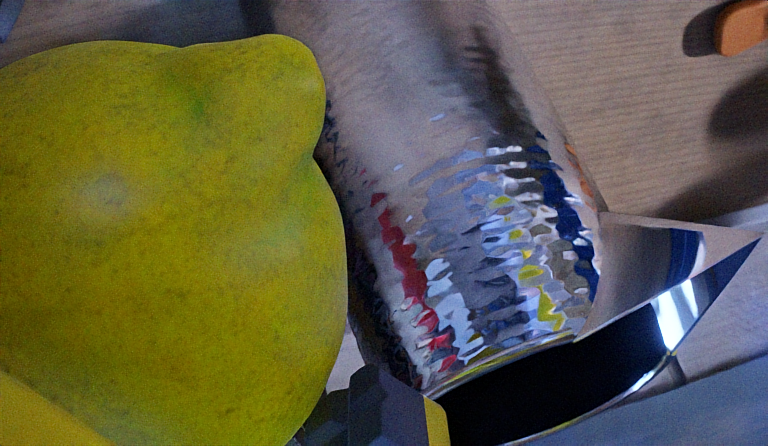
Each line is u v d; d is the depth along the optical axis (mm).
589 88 462
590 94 467
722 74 483
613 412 549
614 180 566
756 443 526
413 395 106
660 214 637
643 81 469
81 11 315
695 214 658
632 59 447
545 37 412
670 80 475
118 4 319
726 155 581
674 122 519
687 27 432
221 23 347
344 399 109
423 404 106
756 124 552
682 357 594
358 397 103
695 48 451
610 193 581
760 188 653
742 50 444
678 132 532
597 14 405
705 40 447
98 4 315
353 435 97
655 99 489
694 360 592
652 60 452
